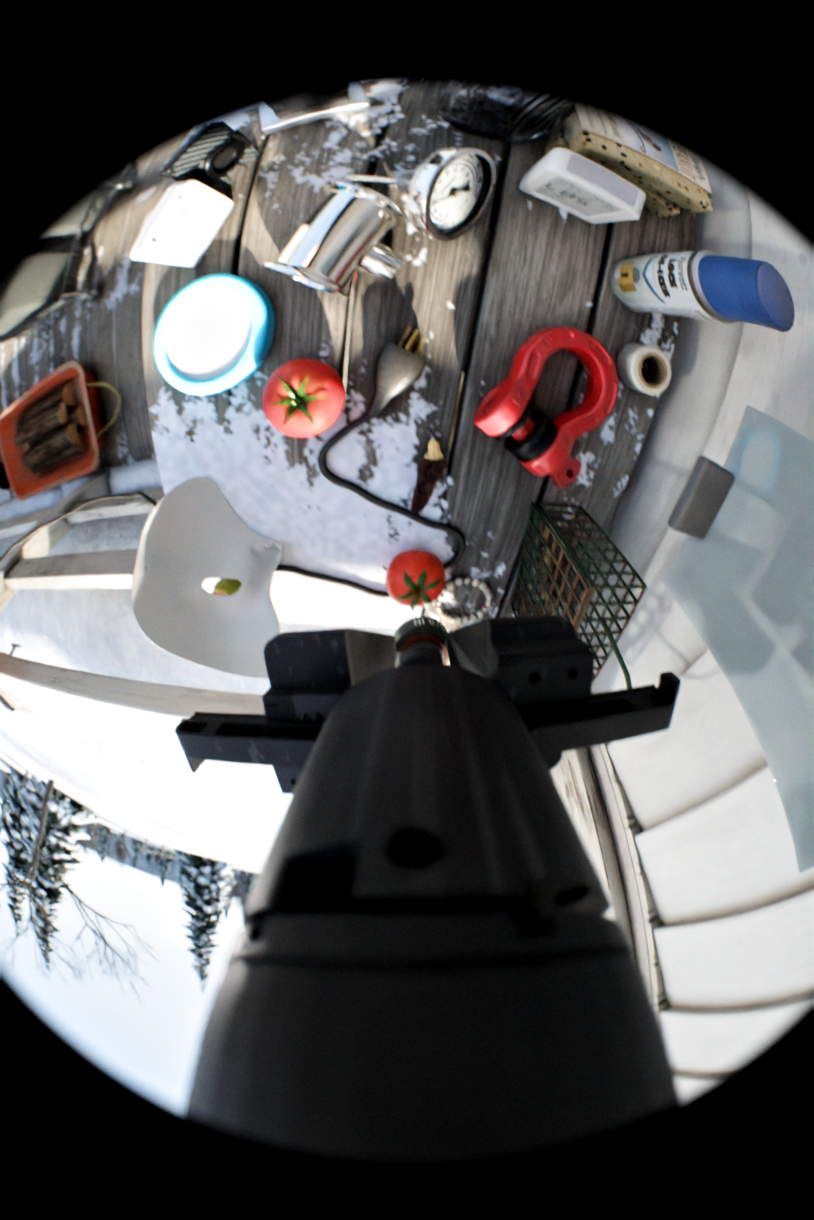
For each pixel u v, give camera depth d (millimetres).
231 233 96
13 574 417
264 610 289
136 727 300
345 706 71
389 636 161
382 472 267
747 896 106
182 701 287
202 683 790
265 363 188
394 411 230
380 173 76
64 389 487
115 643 733
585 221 99
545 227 112
